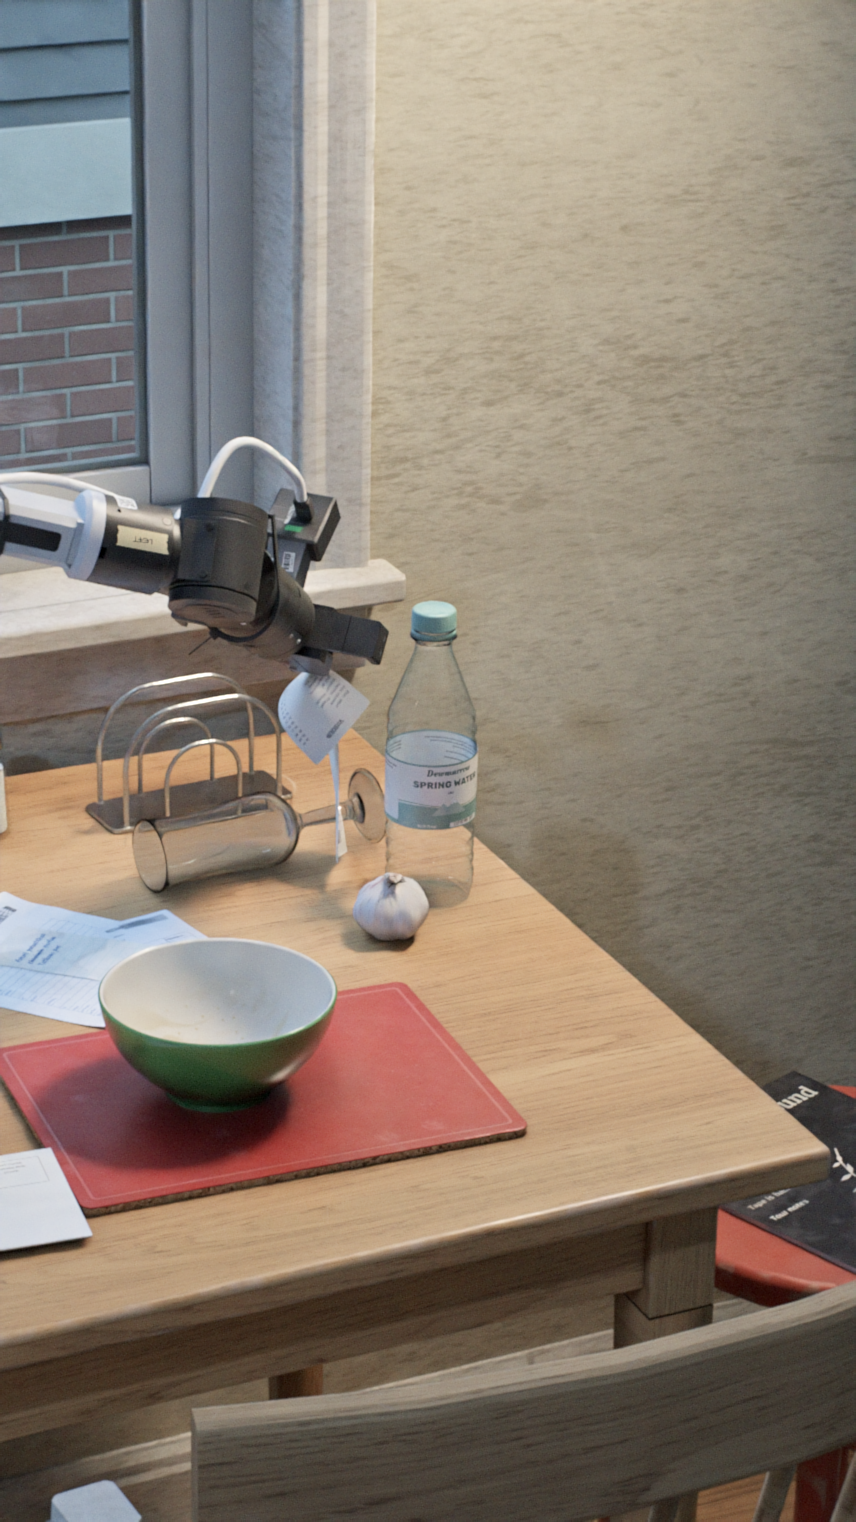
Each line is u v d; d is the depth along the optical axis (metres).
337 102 2.634
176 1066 2.158
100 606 2.695
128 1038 2.167
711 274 2.842
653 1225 2.220
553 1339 3.185
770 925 3.116
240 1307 2.041
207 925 2.467
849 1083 3.224
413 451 2.785
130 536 2.242
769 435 2.924
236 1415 1.651
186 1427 3.044
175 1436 3.042
